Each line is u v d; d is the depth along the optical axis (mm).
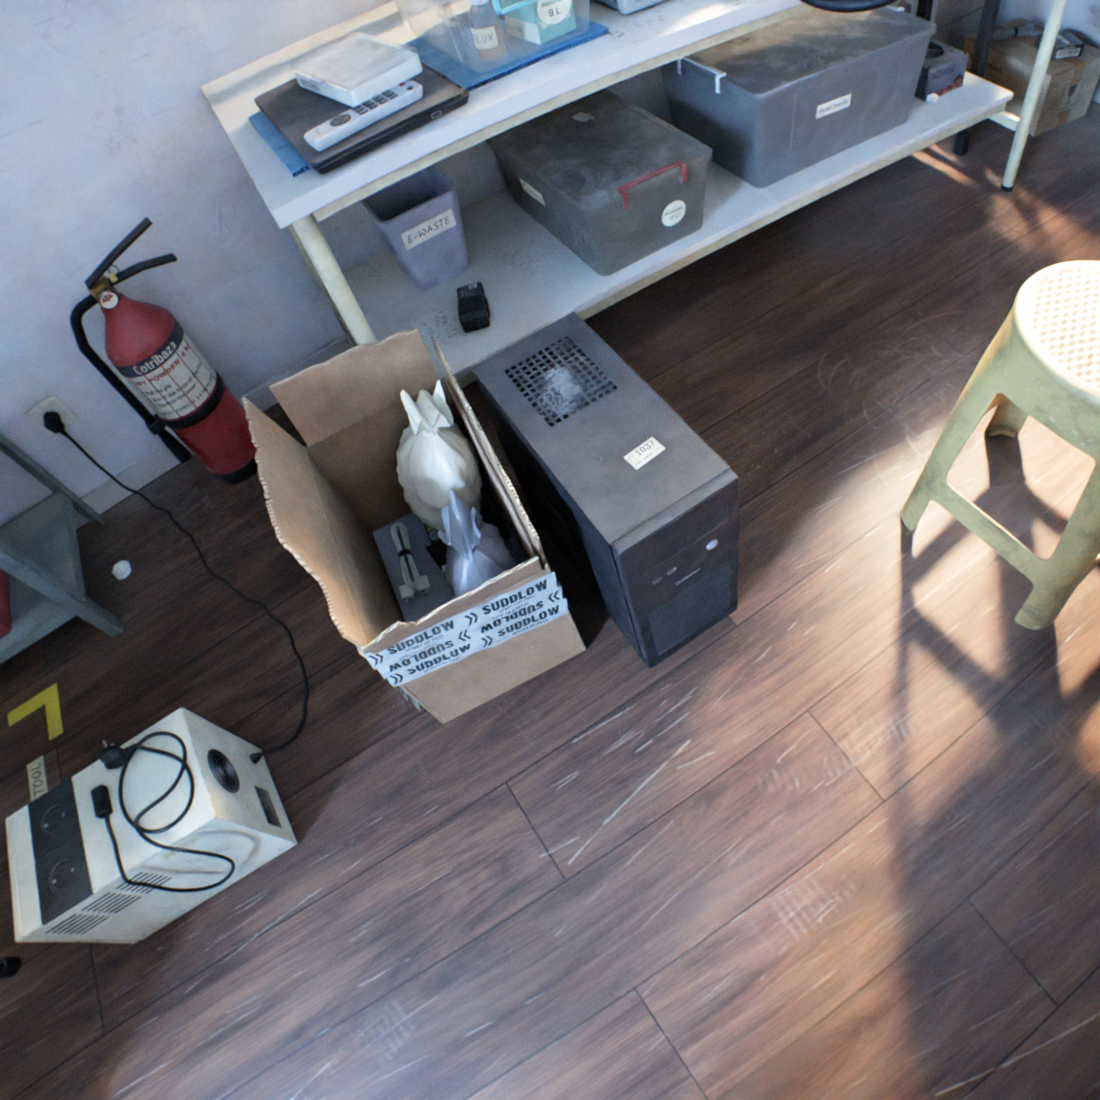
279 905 1092
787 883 1031
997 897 971
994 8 1605
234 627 1402
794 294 1710
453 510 1114
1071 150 1936
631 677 1247
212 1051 974
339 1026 981
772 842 1068
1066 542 1013
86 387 1422
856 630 1238
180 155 1238
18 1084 979
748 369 1595
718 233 1437
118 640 1421
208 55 1151
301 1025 985
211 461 1538
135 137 1170
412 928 1055
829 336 1621
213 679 1342
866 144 1564
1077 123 2014
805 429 1487
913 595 1258
